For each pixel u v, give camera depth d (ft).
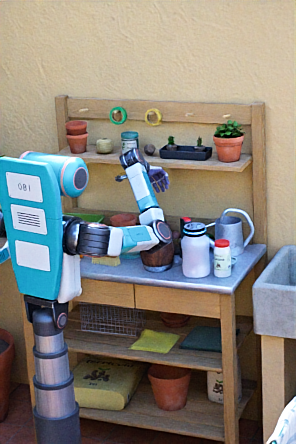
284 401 13.030
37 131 14.607
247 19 12.874
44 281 11.216
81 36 13.844
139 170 12.188
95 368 14.477
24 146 14.775
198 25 13.150
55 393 11.659
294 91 12.947
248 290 14.140
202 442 14.321
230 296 12.444
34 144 14.698
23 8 14.043
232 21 12.958
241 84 13.189
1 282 15.752
